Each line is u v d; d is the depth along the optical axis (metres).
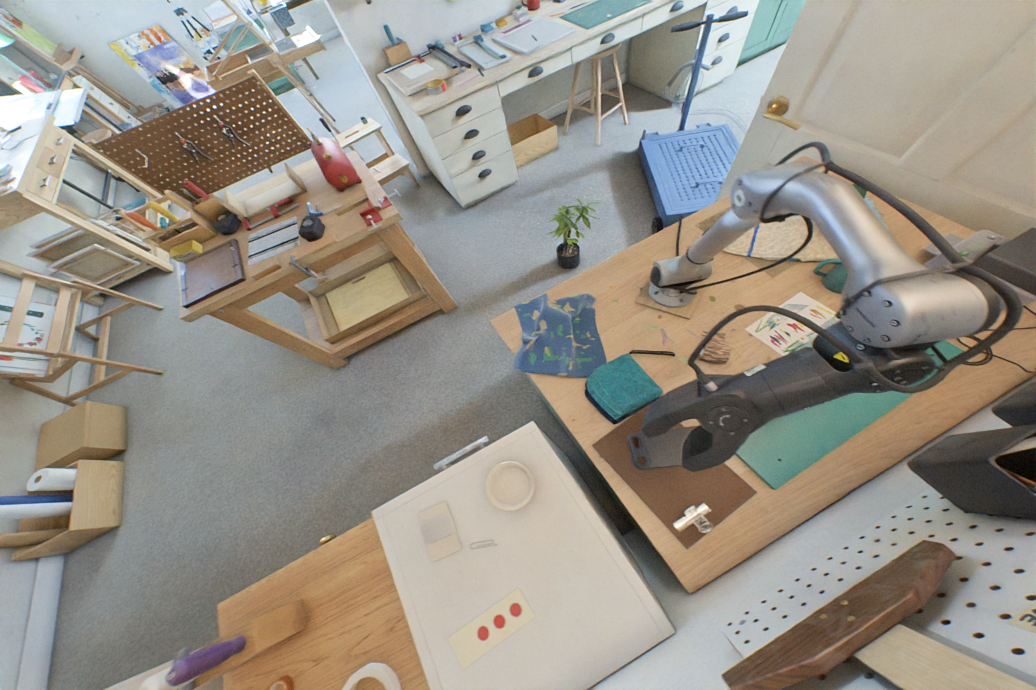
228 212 1.451
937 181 0.865
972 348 0.304
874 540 0.406
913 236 0.833
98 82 4.190
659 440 0.699
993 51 0.686
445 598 0.570
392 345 2.018
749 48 2.591
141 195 3.545
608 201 2.281
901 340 0.281
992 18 0.661
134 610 1.548
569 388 0.801
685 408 0.403
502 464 0.641
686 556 0.609
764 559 0.561
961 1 0.677
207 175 1.405
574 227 1.705
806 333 0.763
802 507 0.613
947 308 0.268
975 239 0.739
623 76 2.889
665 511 0.644
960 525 0.351
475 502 0.635
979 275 0.275
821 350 0.368
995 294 0.265
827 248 0.834
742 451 0.662
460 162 2.136
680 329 0.823
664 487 0.664
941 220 0.840
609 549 0.563
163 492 1.814
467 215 2.468
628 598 0.528
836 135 0.985
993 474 0.306
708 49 2.327
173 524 1.716
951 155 0.817
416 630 0.556
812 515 0.606
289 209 1.452
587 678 0.492
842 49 0.862
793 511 0.613
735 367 0.756
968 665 0.215
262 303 2.401
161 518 1.744
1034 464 0.337
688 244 0.942
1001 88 0.700
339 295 2.065
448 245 2.350
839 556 0.414
